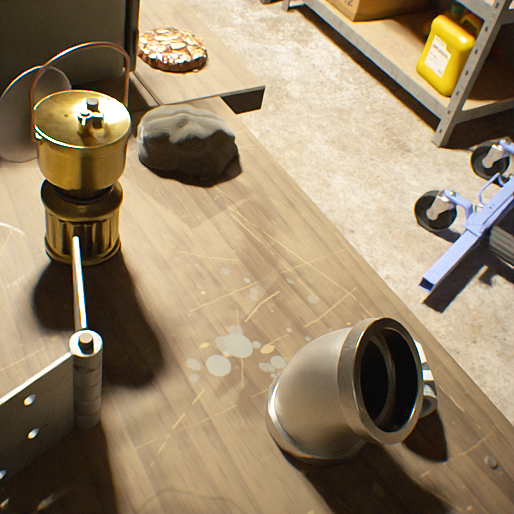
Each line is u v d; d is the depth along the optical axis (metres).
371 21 2.614
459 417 0.493
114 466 0.420
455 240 2.017
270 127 2.247
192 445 0.439
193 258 0.554
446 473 0.459
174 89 0.863
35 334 0.476
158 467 0.425
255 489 0.426
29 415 0.377
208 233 0.577
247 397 0.472
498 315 1.831
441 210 1.943
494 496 0.453
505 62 2.579
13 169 0.588
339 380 0.389
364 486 0.441
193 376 0.476
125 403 0.451
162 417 0.449
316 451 0.439
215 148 0.625
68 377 0.386
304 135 2.251
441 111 2.290
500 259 1.994
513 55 2.565
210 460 0.434
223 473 0.430
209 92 0.873
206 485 0.422
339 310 0.544
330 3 2.649
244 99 0.903
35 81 0.411
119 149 0.460
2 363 0.455
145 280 0.529
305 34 2.743
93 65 0.798
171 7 1.012
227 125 0.691
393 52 2.470
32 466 0.411
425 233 2.014
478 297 1.866
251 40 2.628
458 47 2.193
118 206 0.503
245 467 0.435
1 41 0.716
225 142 0.629
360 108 2.430
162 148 0.612
